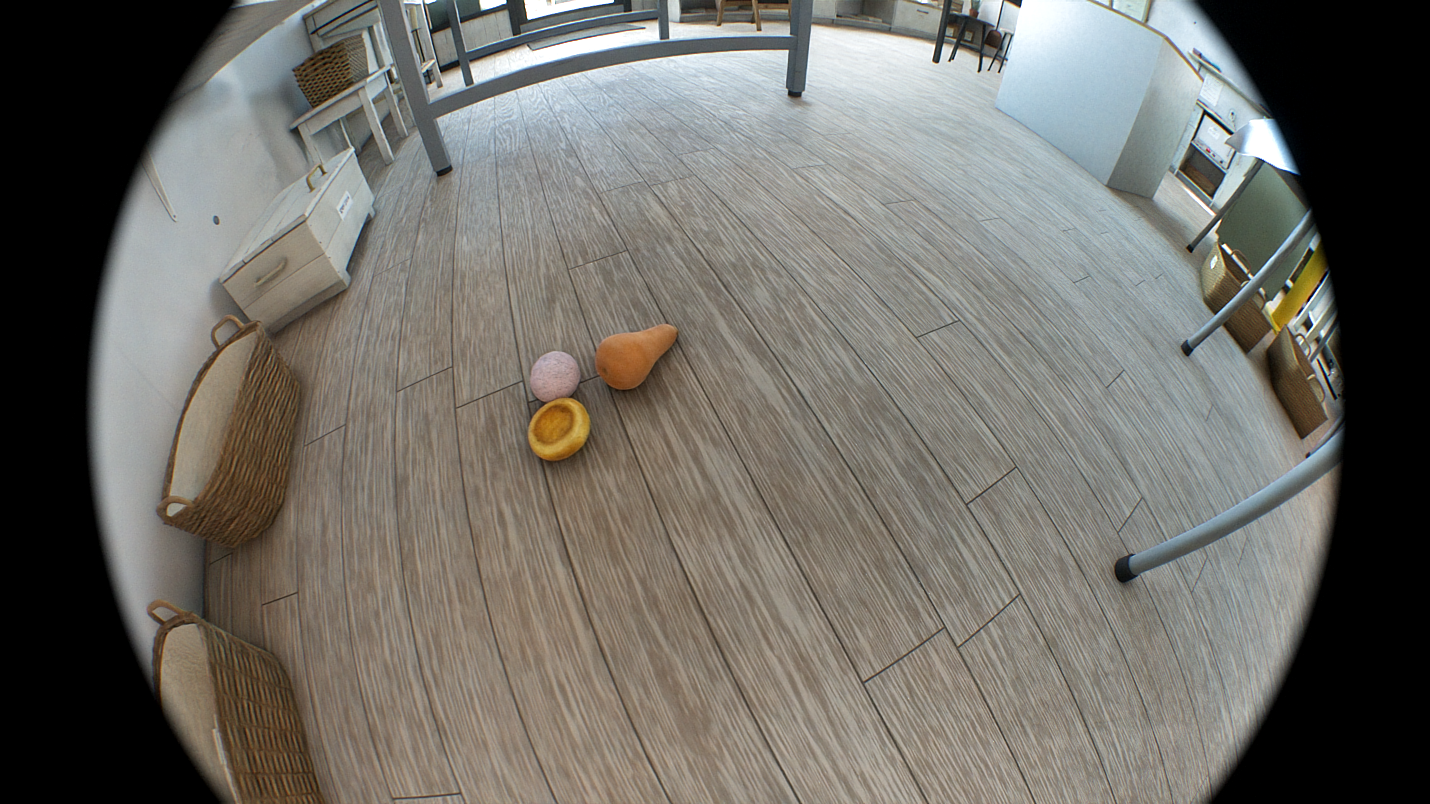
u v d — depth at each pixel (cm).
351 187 70.6
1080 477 44.1
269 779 14.4
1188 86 60.1
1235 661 22.6
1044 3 87.2
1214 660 24.7
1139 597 33.9
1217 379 54.9
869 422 49.2
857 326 57.8
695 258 65.8
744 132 97.2
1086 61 87.4
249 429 35.8
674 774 29.2
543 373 45.5
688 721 32.1
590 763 29.4
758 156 88.2
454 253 70.3
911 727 30.7
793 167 85.2
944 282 64.1
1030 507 42.4
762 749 30.6
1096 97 93.1
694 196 77.1
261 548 36.9
